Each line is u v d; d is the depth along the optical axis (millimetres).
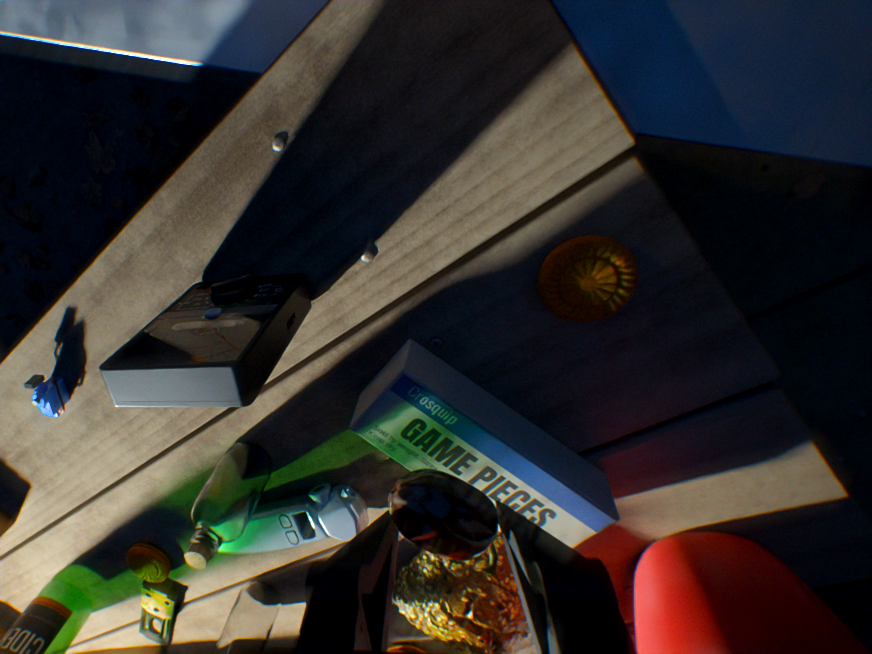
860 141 272
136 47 359
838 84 264
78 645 675
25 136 1256
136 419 441
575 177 262
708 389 291
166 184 332
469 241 293
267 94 288
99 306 395
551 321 299
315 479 412
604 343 296
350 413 372
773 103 275
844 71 262
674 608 296
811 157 280
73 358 430
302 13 319
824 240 888
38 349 437
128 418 443
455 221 290
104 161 1212
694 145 879
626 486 334
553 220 275
